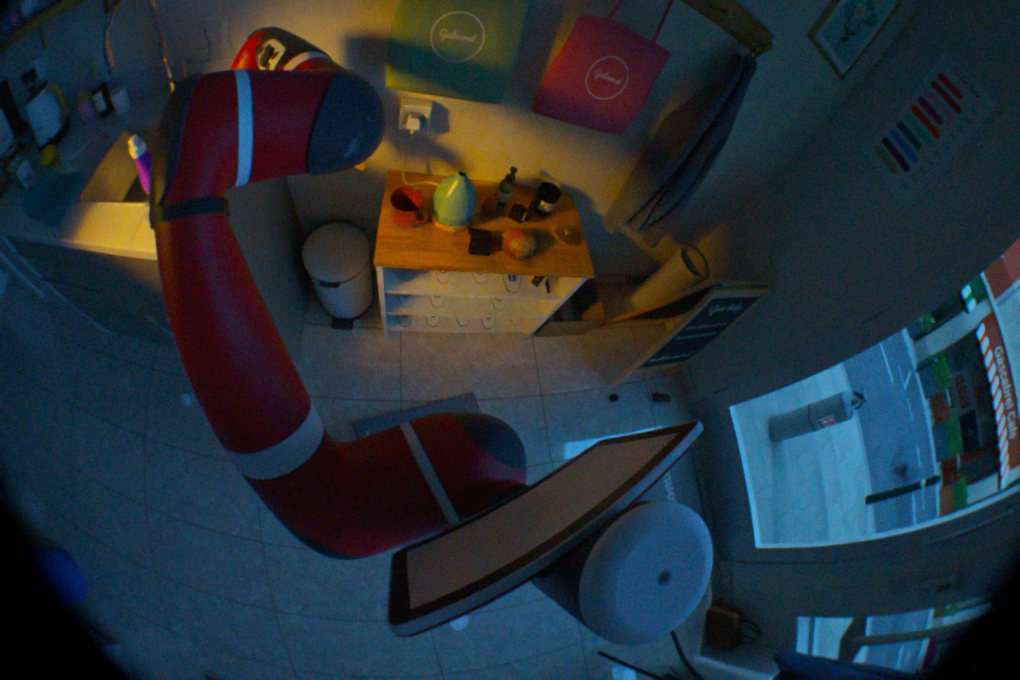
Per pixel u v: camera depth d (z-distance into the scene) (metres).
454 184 0.805
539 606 0.815
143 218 0.332
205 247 0.155
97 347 0.562
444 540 0.206
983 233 0.325
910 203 0.610
